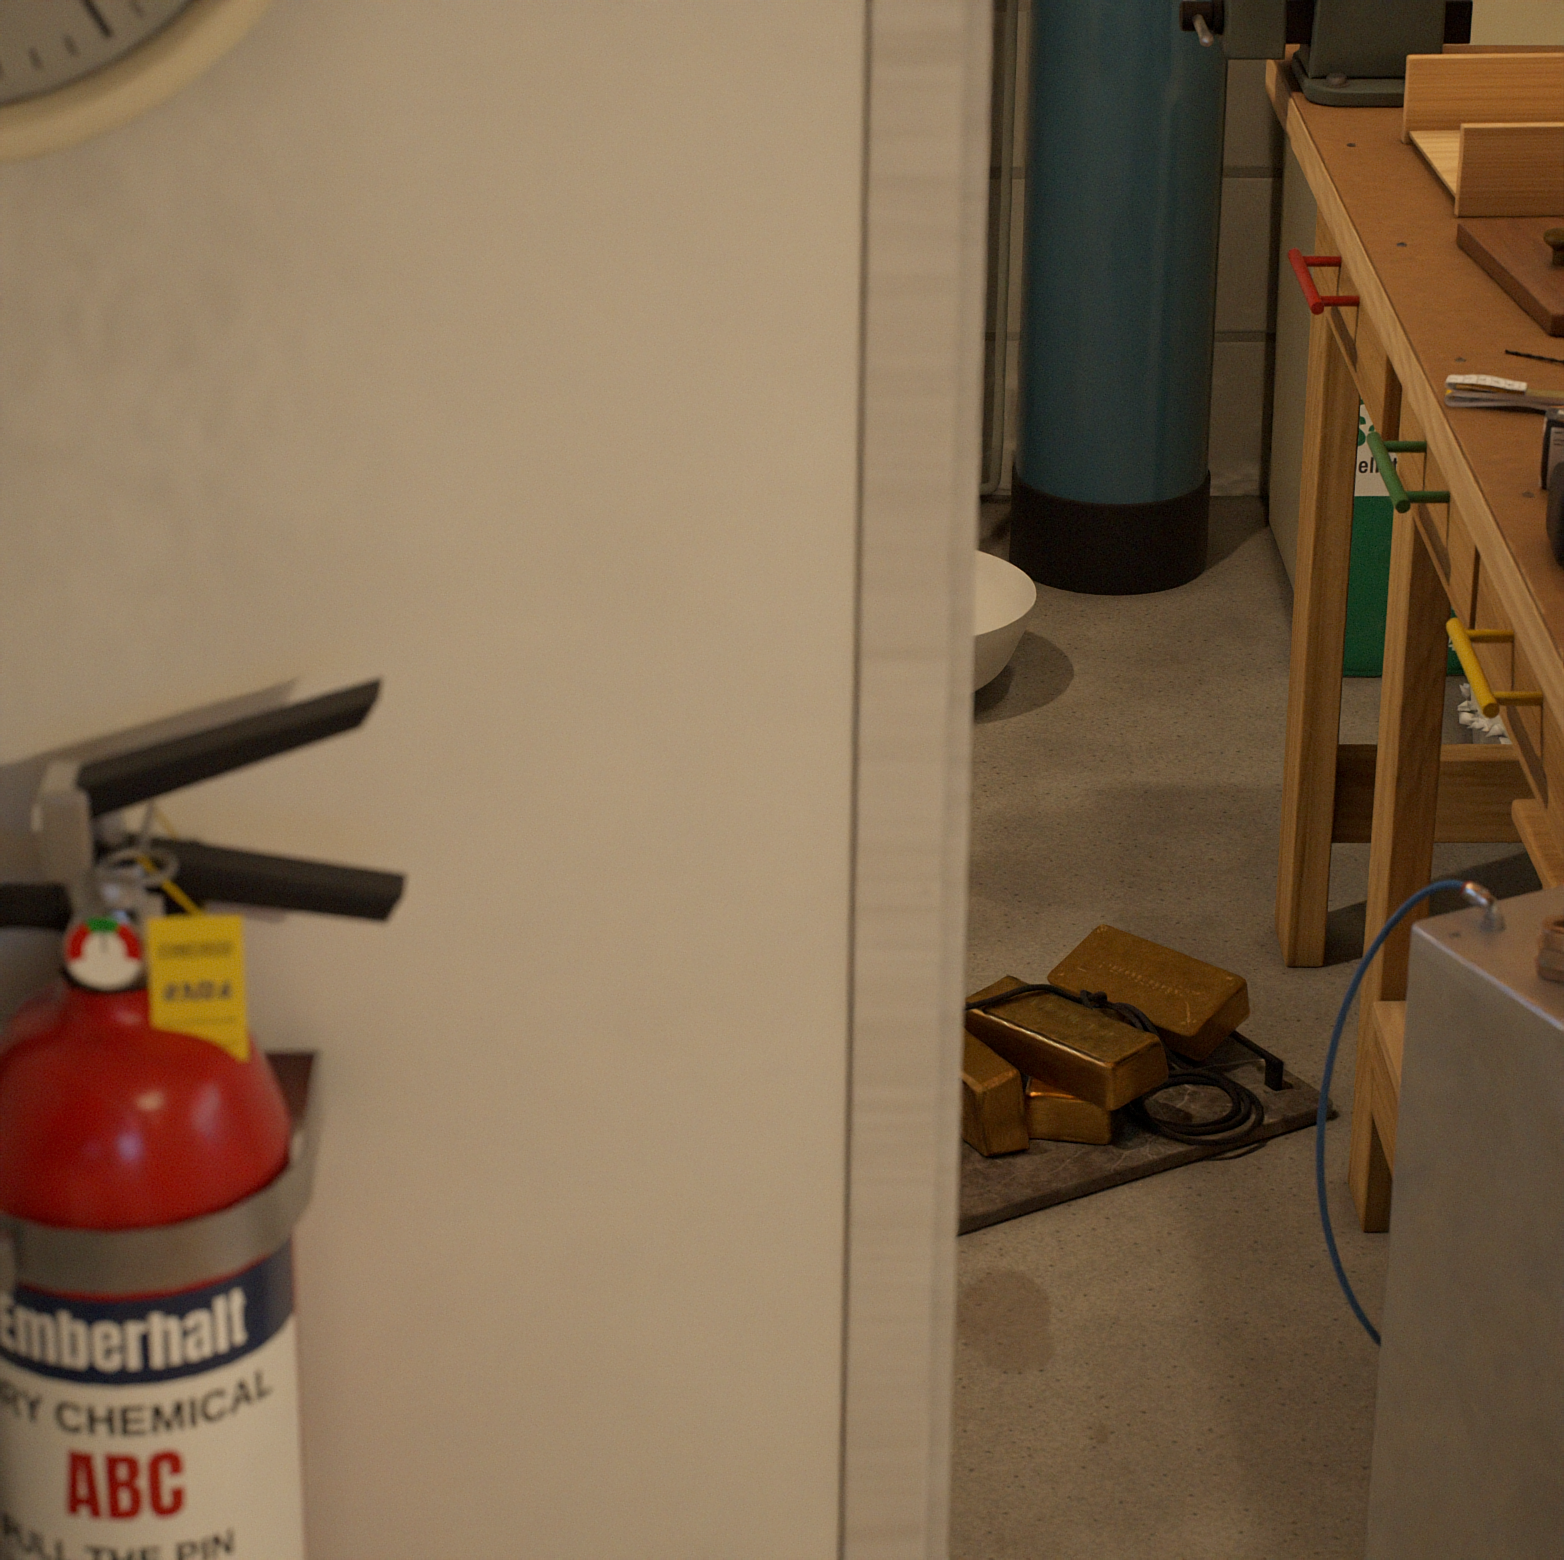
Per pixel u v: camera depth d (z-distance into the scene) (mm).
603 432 1445
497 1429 1595
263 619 1469
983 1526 3467
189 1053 1429
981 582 5014
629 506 1455
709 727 1487
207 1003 1430
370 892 1425
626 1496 1607
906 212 1415
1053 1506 3493
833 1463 1603
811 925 1517
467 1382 1587
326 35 1391
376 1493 1605
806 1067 1539
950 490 1454
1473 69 3783
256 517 1454
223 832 1499
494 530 1458
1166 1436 3585
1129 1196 3939
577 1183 1556
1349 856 4584
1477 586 3280
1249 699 4955
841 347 1435
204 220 1414
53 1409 1452
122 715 1481
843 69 1398
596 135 1405
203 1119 1427
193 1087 1426
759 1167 1554
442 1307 1574
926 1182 1556
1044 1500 3500
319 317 1428
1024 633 5126
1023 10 5293
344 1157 1550
